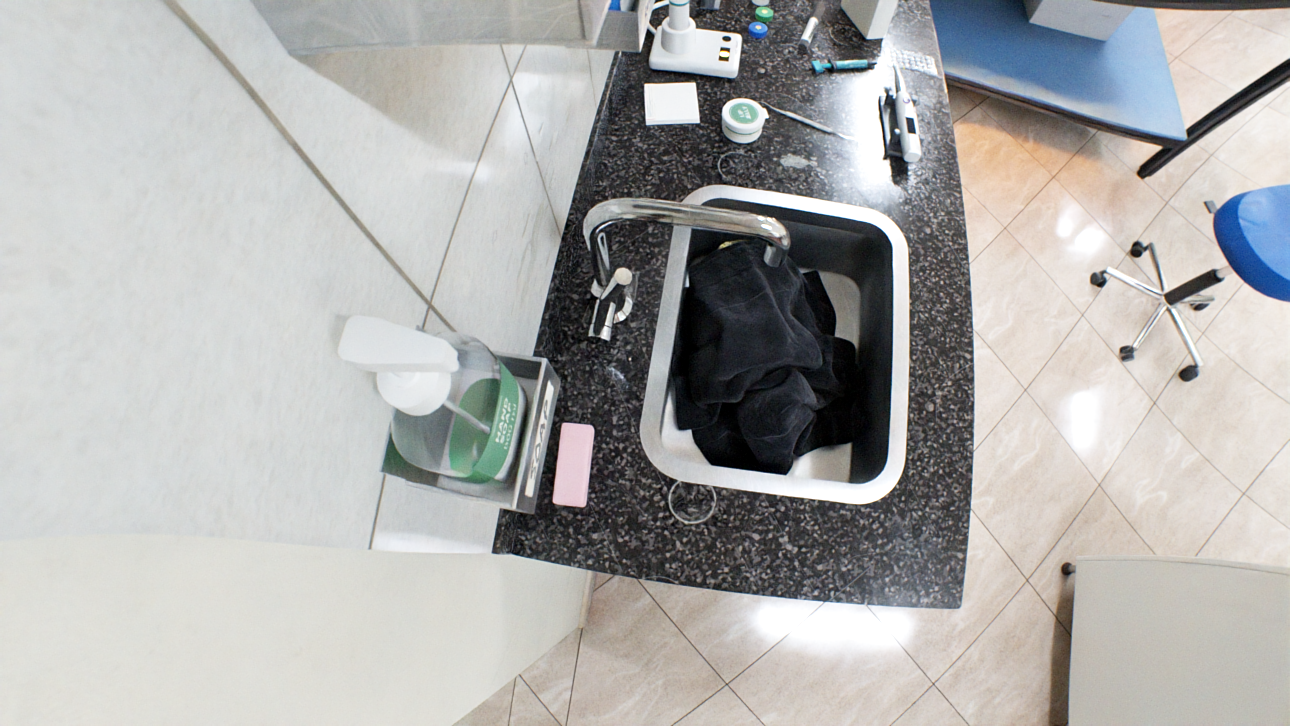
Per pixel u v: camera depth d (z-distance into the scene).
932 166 0.774
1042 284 1.676
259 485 0.211
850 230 0.771
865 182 0.763
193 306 0.165
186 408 0.166
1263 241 1.149
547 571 0.888
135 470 0.147
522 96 0.458
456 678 0.500
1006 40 1.740
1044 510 1.450
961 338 0.690
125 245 0.135
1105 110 1.640
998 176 1.810
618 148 0.784
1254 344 1.596
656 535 0.625
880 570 0.605
